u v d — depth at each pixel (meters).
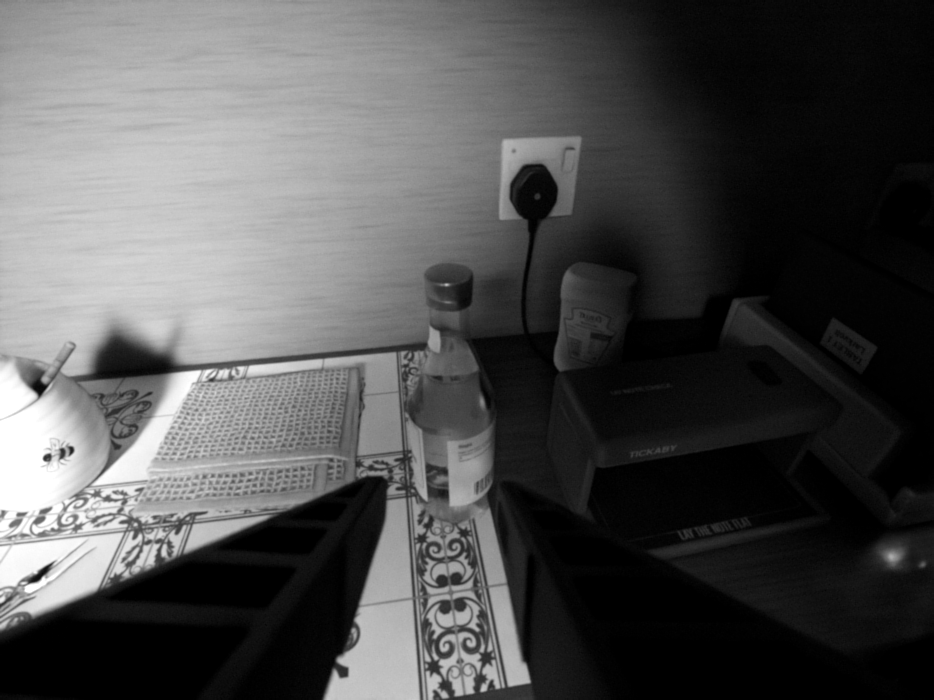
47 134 0.418
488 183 0.507
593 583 0.062
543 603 0.063
